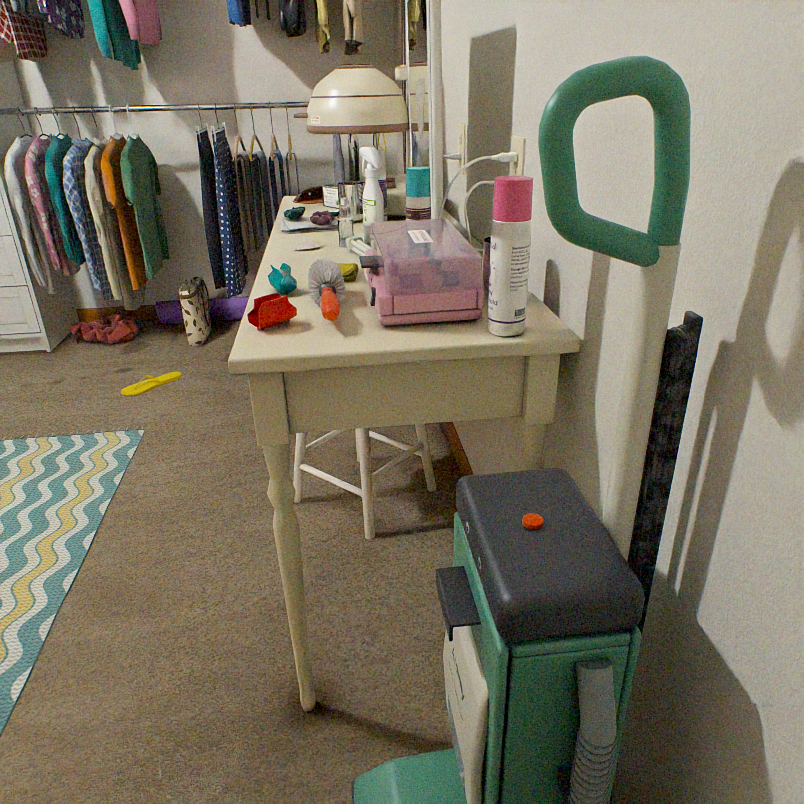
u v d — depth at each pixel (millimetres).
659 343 591
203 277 3342
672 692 753
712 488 640
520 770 684
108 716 1231
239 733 1193
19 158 2614
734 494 604
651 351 593
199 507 1845
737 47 554
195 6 2820
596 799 638
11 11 2421
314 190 2141
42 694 1279
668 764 776
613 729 604
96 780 1117
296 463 1799
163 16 2822
